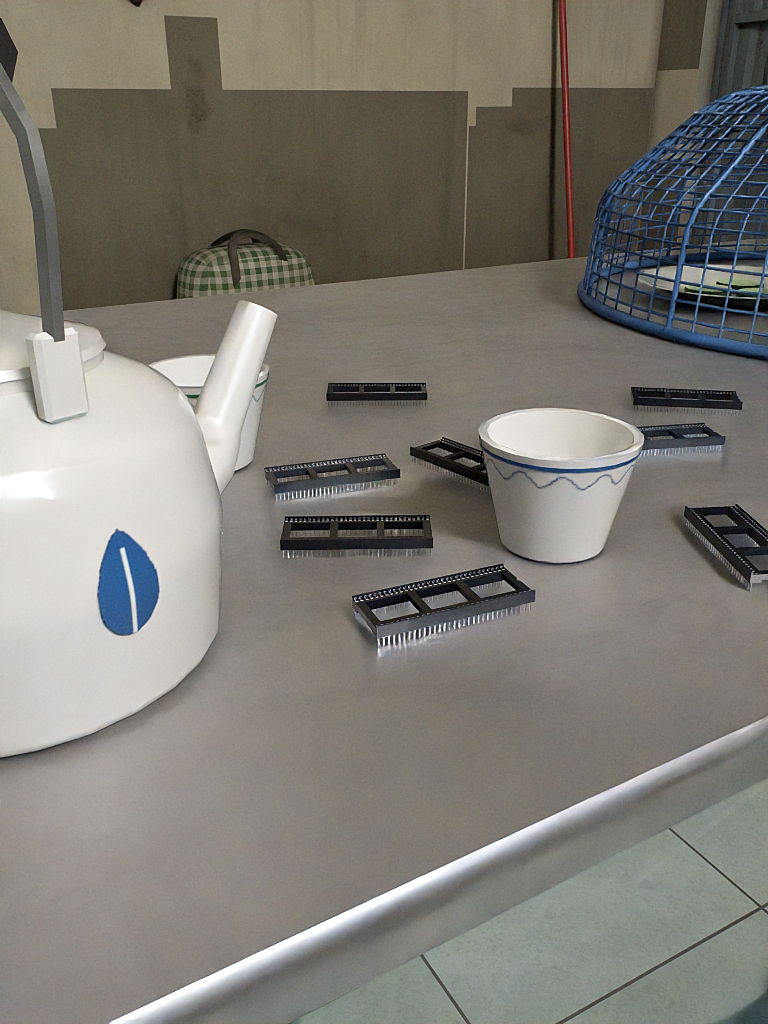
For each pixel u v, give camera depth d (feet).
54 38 7.538
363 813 0.707
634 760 0.763
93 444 0.729
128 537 0.743
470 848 0.673
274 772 0.751
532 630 0.954
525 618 0.976
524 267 3.138
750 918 2.700
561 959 2.572
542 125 10.115
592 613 0.985
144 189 8.299
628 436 1.093
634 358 1.989
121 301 8.553
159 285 8.674
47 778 0.747
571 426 1.163
